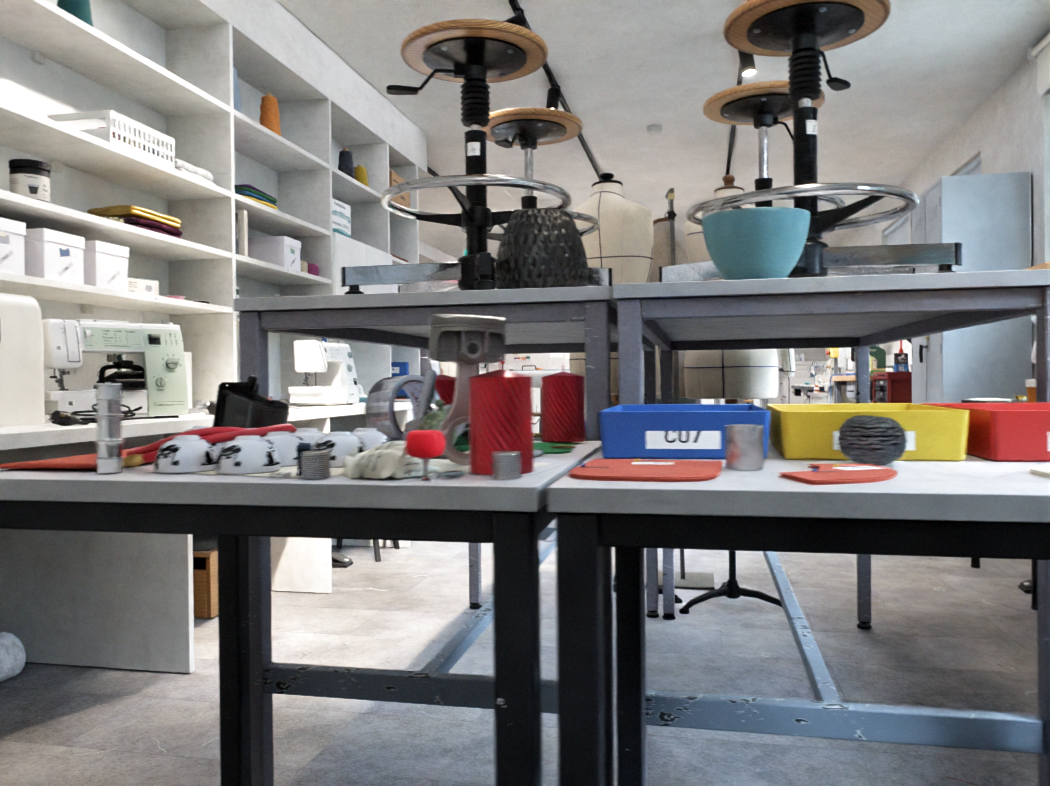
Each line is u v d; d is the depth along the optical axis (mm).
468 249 1941
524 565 791
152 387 2469
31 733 2016
